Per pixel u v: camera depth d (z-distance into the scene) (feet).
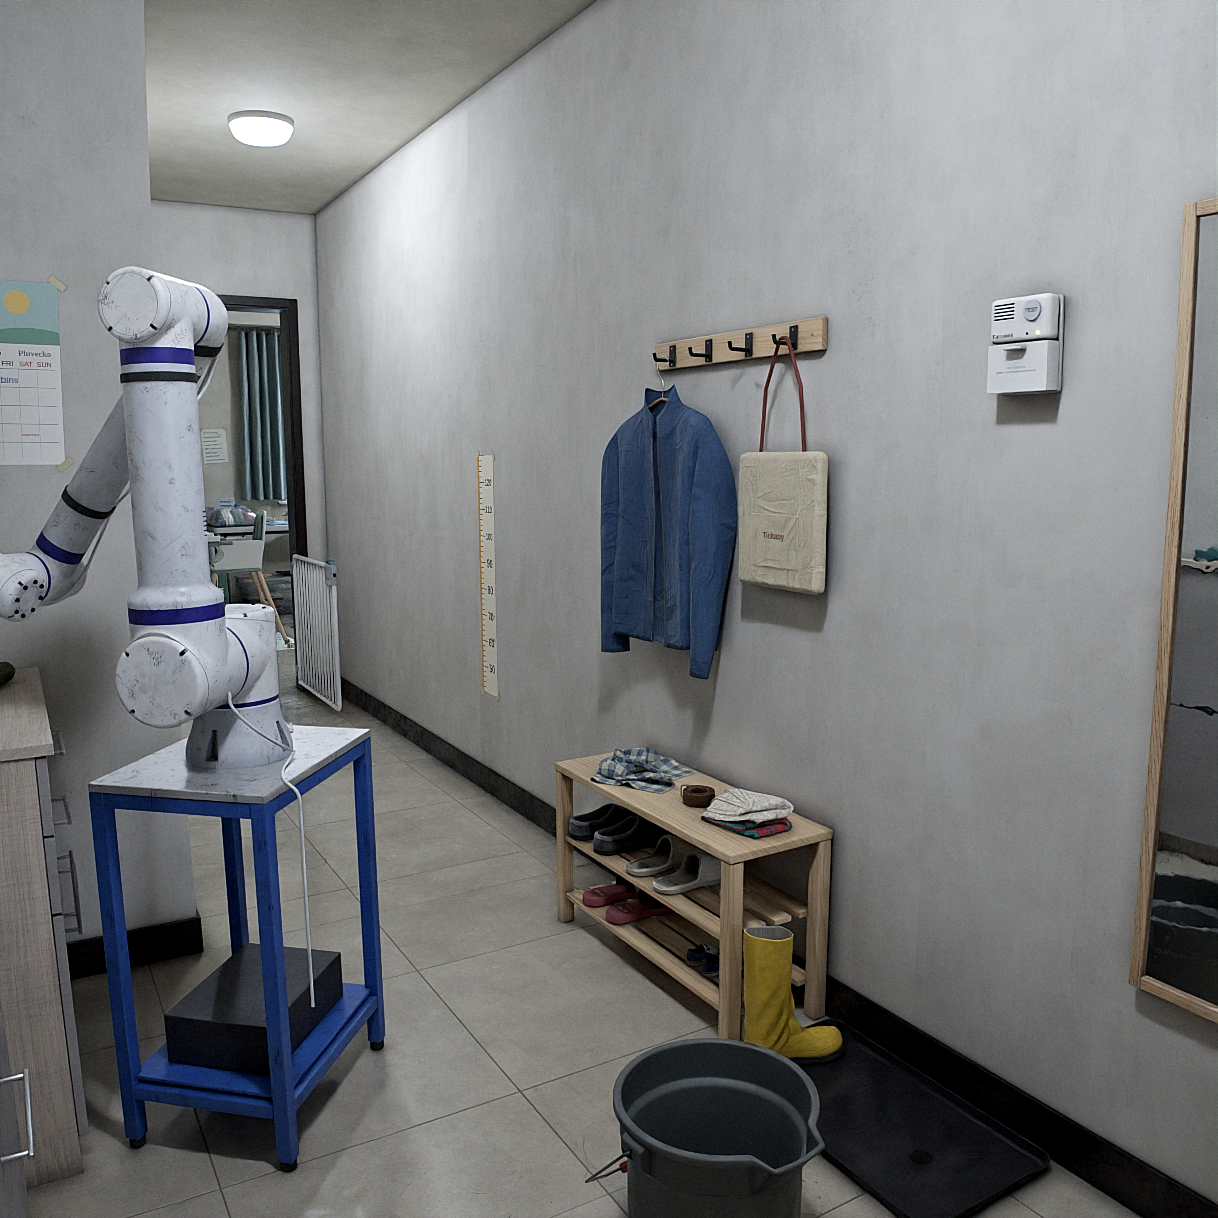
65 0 7.475
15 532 7.785
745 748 8.525
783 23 7.400
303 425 18.406
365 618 17.208
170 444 5.464
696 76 8.342
